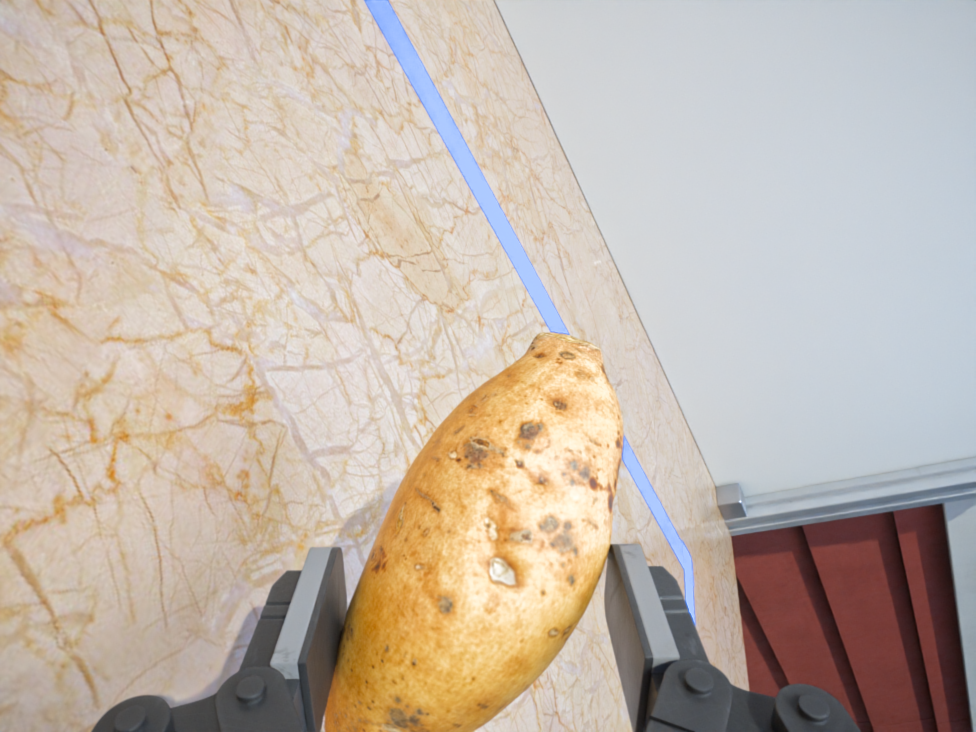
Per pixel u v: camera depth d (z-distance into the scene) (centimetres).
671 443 85.2
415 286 36.8
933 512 119.0
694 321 86.0
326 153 32.3
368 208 34.5
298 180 29.8
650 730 11.3
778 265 79.0
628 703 14.3
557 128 72.0
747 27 63.0
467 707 14.1
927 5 59.6
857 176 70.7
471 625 13.7
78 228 19.7
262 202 27.3
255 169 27.4
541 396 16.0
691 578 76.5
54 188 19.3
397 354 33.4
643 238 79.3
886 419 92.2
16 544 16.1
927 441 93.8
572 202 71.6
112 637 17.6
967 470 94.3
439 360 37.1
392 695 14.0
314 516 25.4
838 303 81.2
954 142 67.0
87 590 17.3
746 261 79.3
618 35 65.1
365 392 30.3
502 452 15.1
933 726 178.0
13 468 16.4
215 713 12.1
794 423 95.1
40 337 17.9
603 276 75.5
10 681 15.2
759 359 88.6
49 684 15.9
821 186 72.0
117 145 21.6
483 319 43.7
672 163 72.8
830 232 75.4
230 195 25.7
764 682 172.0
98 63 21.7
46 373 17.8
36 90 19.5
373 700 14.3
